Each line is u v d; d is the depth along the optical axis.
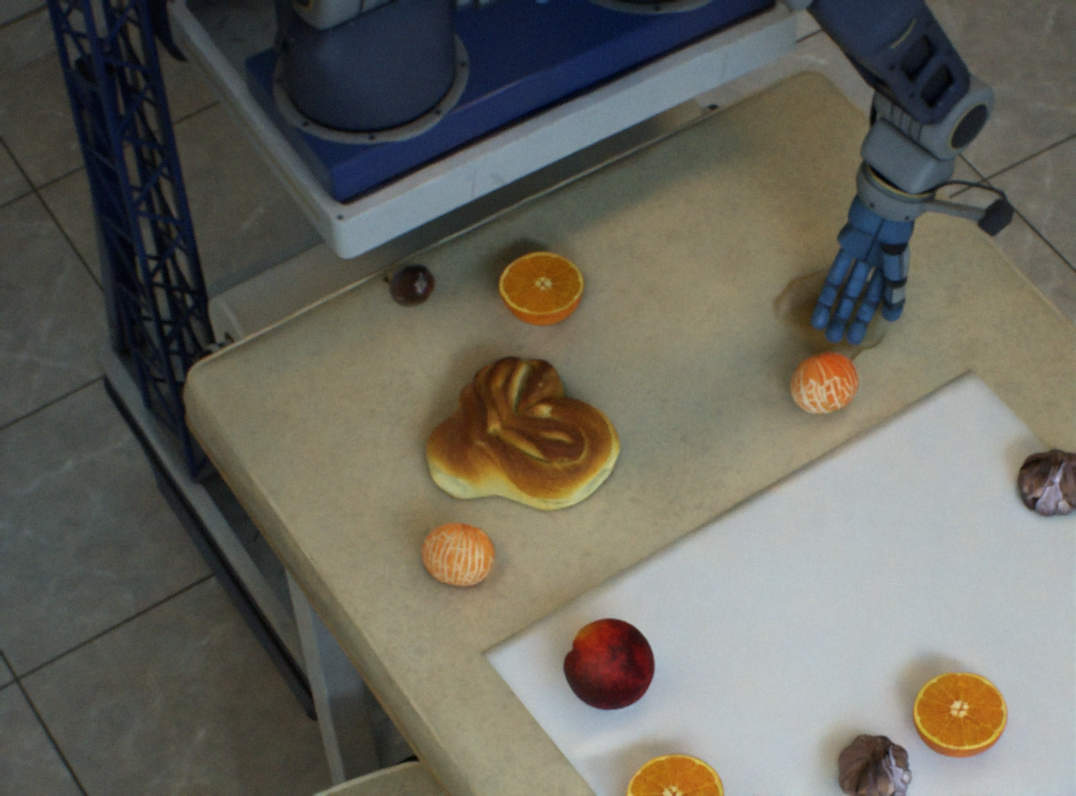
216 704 2.922
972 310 2.328
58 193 3.348
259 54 2.195
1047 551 2.184
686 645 2.133
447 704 2.106
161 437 2.897
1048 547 2.186
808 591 2.162
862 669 2.121
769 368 2.291
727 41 2.256
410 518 2.204
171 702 2.923
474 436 2.194
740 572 2.172
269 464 2.237
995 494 2.216
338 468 2.233
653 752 2.079
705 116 2.469
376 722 2.696
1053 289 3.253
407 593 2.163
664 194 2.405
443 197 2.189
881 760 2.023
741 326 2.317
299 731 2.903
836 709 2.100
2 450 3.118
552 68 2.184
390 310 2.329
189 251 2.599
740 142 2.441
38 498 3.078
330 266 2.450
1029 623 2.145
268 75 2.181
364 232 2.164
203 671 2.946
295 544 2.206
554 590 2.164
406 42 2.106
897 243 2.208
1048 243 3.295
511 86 2.172
